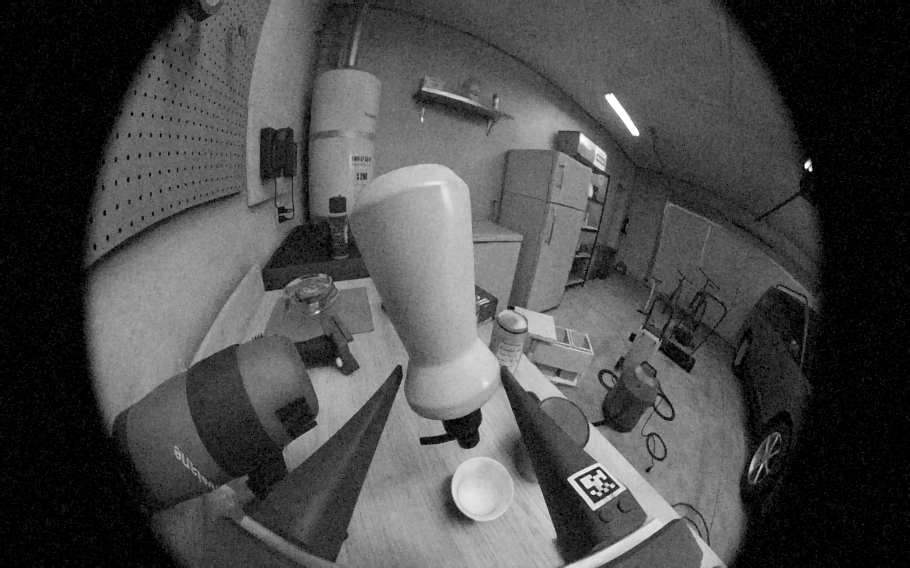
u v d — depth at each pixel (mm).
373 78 996
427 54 1386
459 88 1671
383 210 88
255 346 84
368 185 94
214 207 268
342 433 65
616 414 1058
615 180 3643
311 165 1095
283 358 89
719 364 1629
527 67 1822
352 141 1088
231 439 52
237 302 346
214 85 134
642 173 3906
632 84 1273
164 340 113
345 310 525
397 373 124
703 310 1904
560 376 1578
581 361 1429
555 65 1615
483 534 172
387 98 1450
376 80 1029
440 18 1181
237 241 393
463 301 112
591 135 2763
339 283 645
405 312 105
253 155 411
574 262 3742
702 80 487
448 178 96
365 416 78
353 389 335
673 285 3568
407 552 145
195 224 204
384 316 533
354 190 1231
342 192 1184
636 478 202
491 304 544
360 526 159
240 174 347
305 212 1391
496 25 1203
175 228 145
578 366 1451
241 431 57
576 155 2177
